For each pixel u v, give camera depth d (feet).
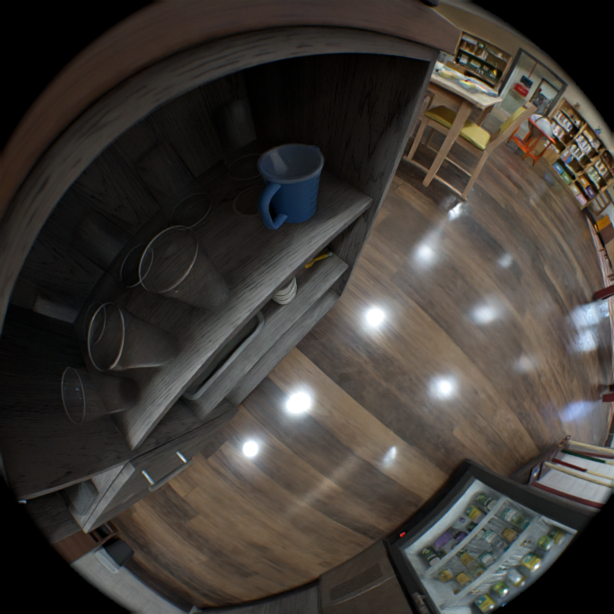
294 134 0.987
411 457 2.533
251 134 1.153
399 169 3.868
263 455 2.570
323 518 2.284
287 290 1.525
